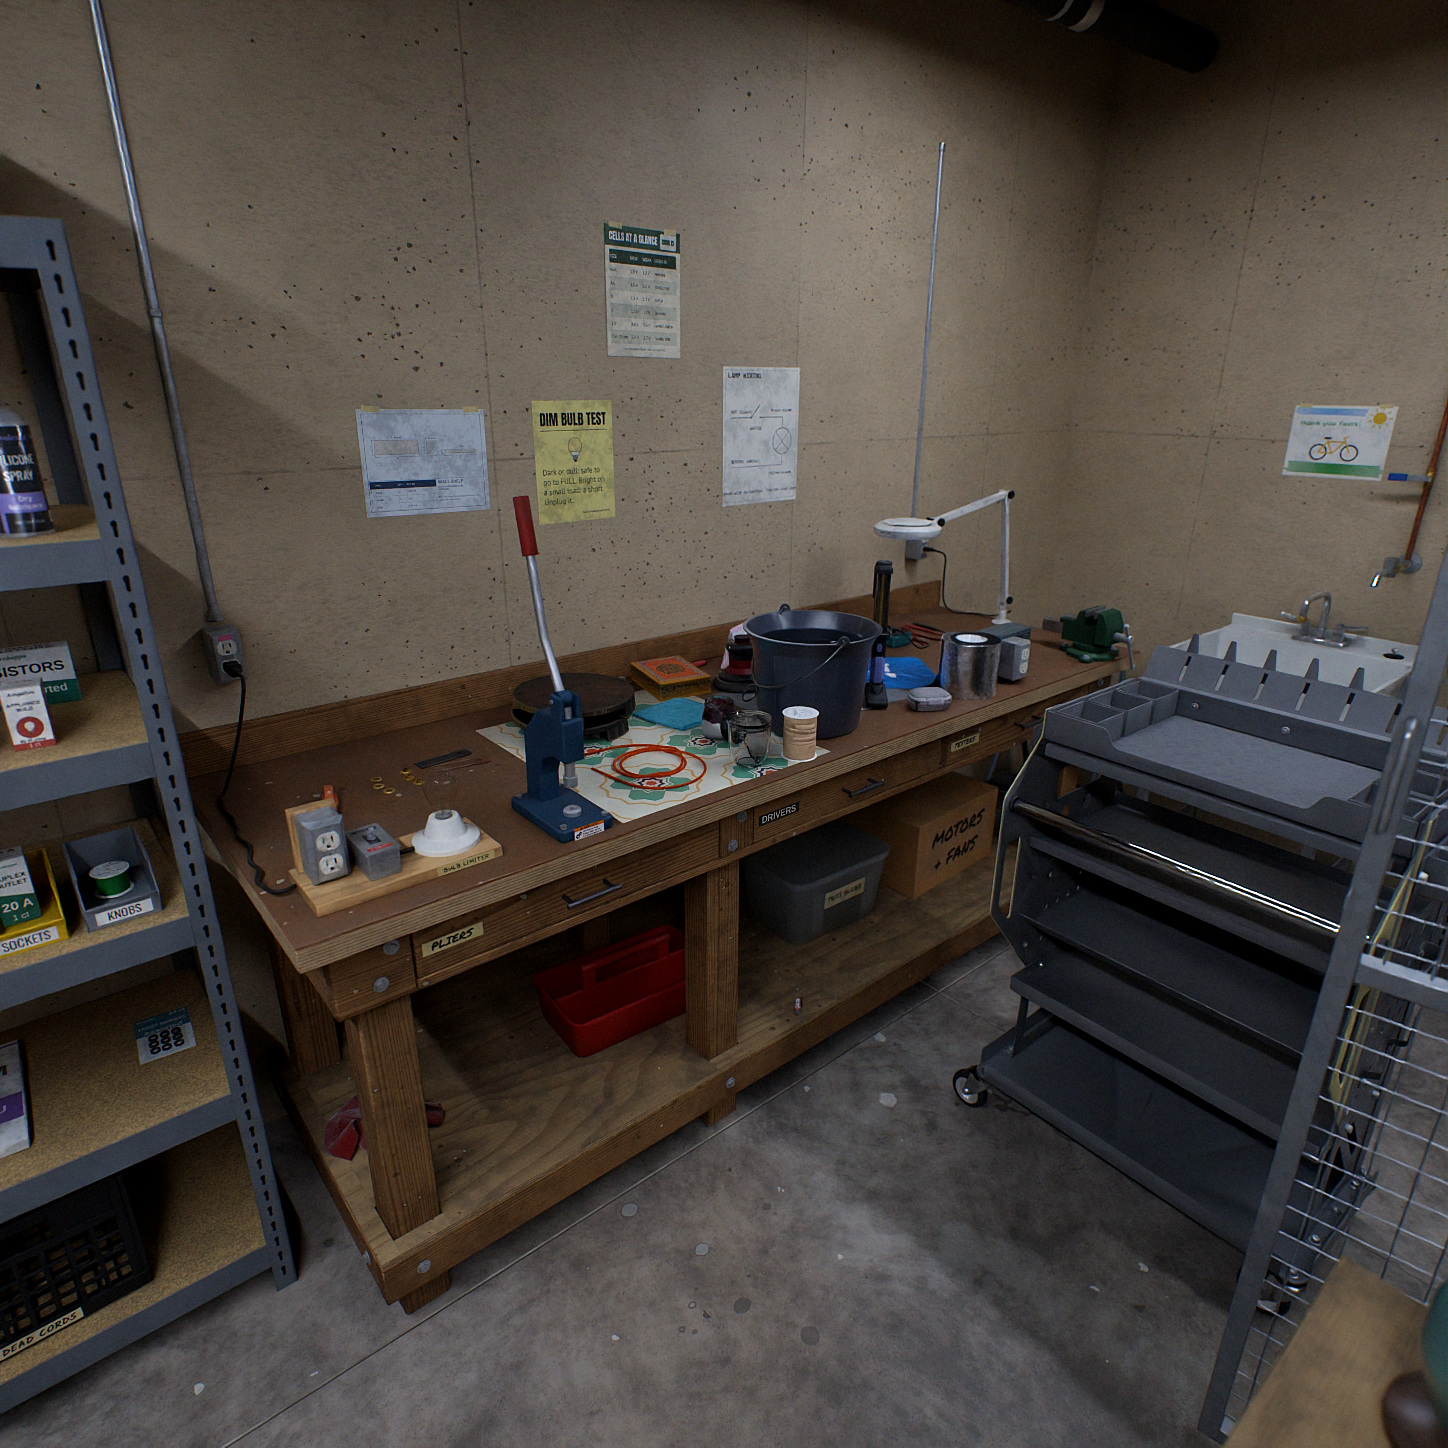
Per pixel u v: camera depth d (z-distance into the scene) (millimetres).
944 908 2691
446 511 2030
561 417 2146
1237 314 3002
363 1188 1749
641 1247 1860
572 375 2136
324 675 1959
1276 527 3054
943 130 2675
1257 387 3005
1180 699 1990
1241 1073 1833
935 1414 1564
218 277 1643
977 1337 1690
